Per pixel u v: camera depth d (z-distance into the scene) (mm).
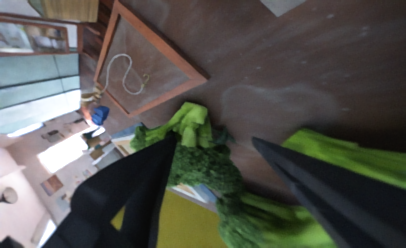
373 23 69
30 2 994
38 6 1012
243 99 134
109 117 499
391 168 65
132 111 302
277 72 105
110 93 330
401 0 62
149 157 63
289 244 121
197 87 163
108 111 454
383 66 74
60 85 2425
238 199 174
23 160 3791
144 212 55
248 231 124
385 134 87
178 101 200
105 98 411
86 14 1109
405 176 60
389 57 71
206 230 686
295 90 104
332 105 95
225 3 103
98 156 763
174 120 156
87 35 1505
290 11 85
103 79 311
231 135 169
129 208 60
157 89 198
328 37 81
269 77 110
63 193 3731
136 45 177
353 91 86
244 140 161
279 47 97
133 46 181
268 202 160
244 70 120
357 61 78
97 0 1056
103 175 51
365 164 71
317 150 90
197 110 143
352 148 82
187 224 702
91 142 794
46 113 3330
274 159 55
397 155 74
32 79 1882
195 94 171
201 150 127
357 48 76
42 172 3813
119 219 700
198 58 142
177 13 131
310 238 118
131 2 159
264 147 60
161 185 65
